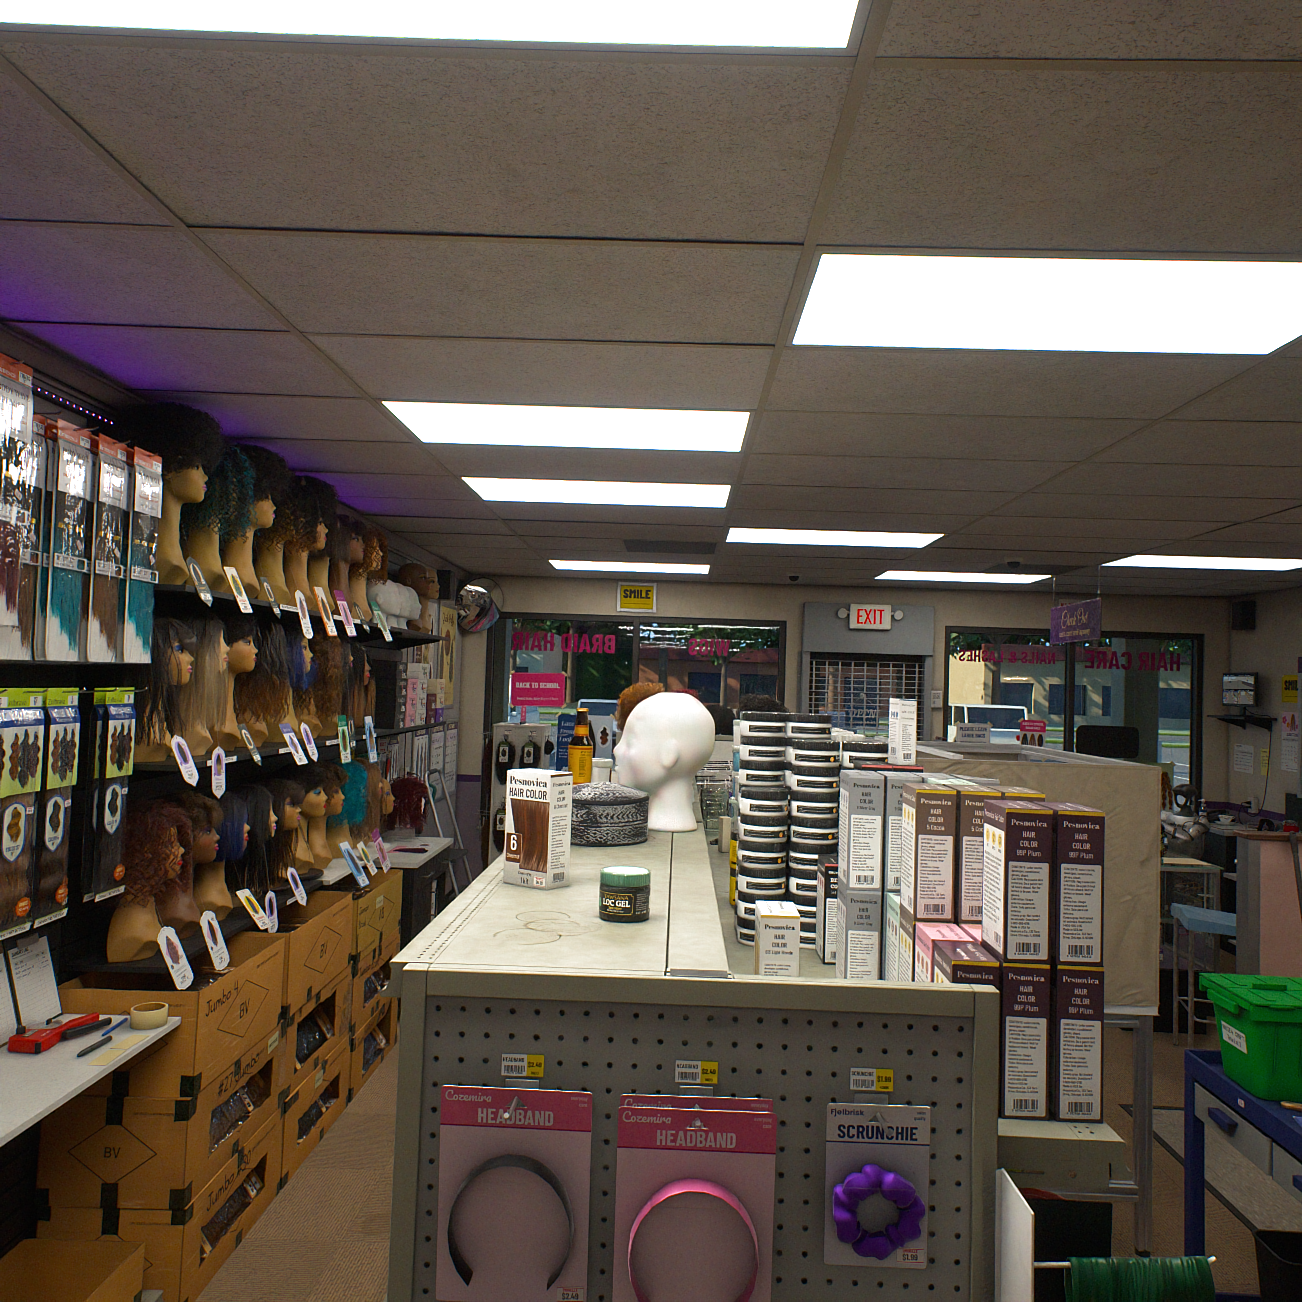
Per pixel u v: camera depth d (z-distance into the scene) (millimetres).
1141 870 3585
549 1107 1049
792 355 2736
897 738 1768
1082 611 7044
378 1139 4234
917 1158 1043
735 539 6201
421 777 7519
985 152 1690
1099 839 1148
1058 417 3258
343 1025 4450
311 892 4520
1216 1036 5911
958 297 2304
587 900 1451
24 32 1464
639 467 4219
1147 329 2472
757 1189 1009
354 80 1548
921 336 2562
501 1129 1052
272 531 4112
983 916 1223
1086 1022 1141
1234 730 8577
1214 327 2448
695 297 2360
